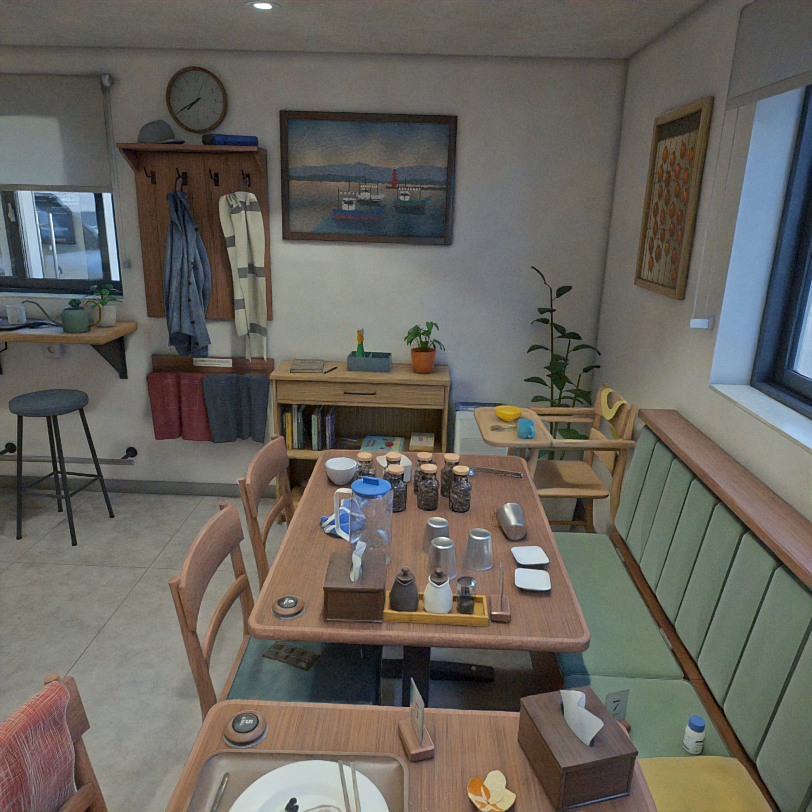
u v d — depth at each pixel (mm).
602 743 933
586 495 2445
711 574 1575
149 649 2315
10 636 2363
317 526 1707
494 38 2552
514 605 1391
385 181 3018
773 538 1329
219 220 3083
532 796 941
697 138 2059
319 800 915
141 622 2461
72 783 1069
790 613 1266
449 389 3312
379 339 3248
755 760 1317
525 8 2158
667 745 1396
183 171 3023
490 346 3240
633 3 2075
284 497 2185
